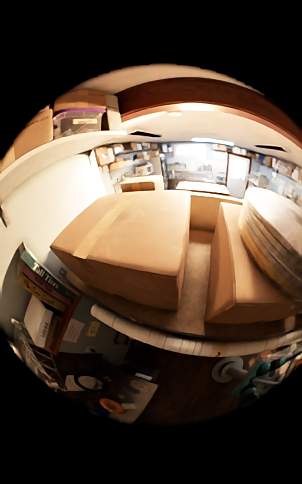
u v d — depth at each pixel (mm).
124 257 172
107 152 1442
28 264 152
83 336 511
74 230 258
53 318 214
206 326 259
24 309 161
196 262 420
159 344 252
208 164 3339
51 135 76
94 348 585
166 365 1053
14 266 157
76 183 425
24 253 139
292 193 1161
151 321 290
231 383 521
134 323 308
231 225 229
